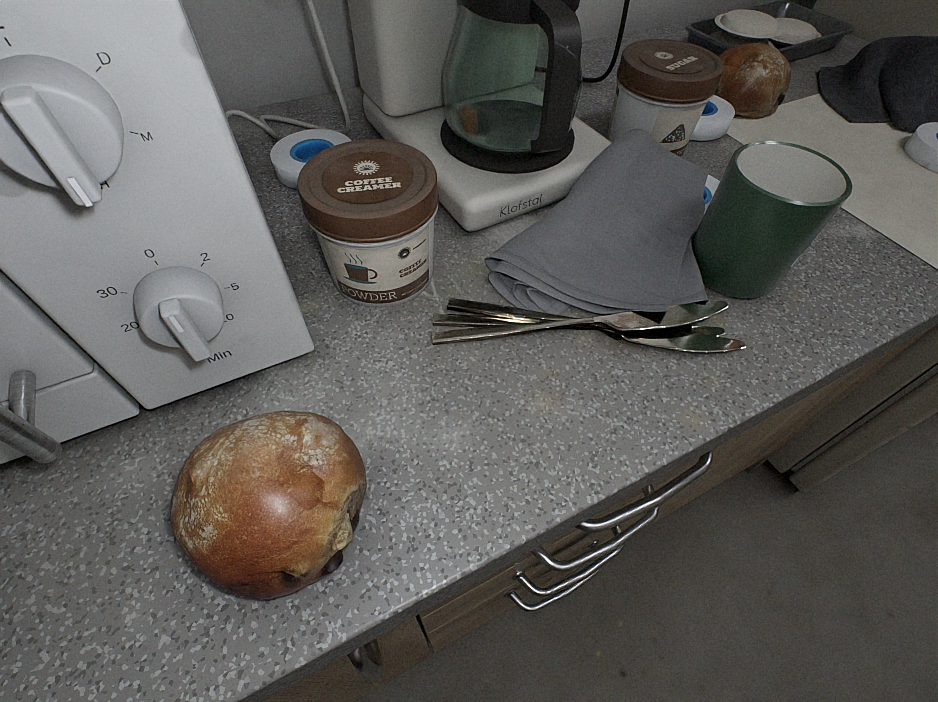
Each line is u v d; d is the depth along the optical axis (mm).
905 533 1190
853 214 470
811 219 328
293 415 265
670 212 427
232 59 549
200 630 246
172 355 281
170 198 216
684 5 781
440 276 405
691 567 1130
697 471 421
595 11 716
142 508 282
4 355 233
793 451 1175
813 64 681
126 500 285
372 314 378
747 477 1269
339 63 604
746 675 1003
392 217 310
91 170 175
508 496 292
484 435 317
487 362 352
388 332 367
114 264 226
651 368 353
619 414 329
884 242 447
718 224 368
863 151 541
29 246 204
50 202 196
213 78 554
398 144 358
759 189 328
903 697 987
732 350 365
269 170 492
